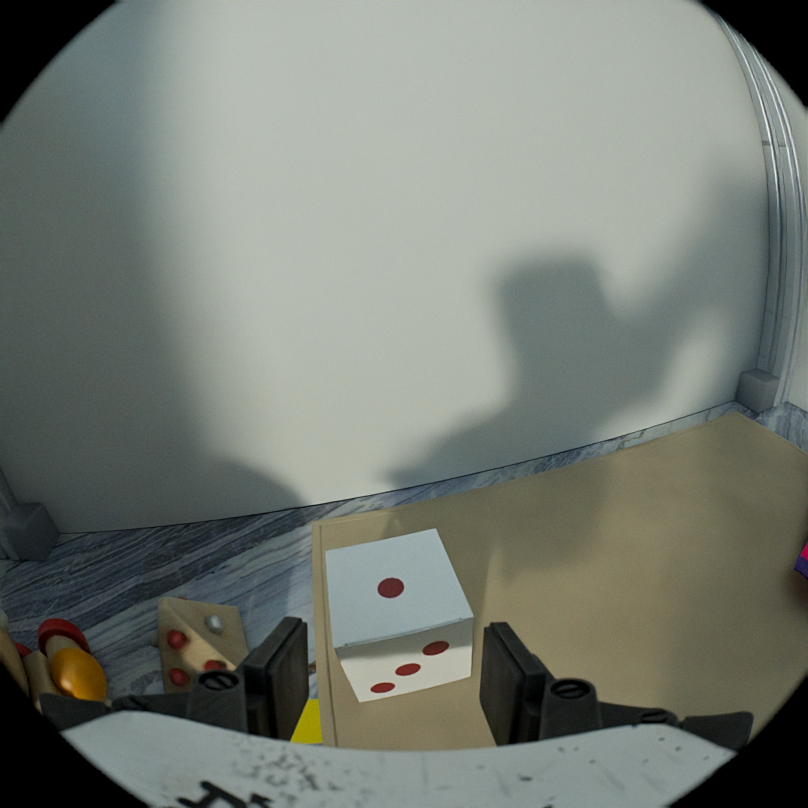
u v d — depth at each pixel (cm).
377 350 24.1
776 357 30.5
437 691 13.8
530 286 24.7
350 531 24.2
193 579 20.6
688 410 32.9
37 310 17.8
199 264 19.9
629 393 30.1
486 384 26.7
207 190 18.4
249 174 18.7
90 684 7.5
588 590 17.7
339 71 17.4
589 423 30.2
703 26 17.5
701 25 17.5
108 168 16.2
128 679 13.2
